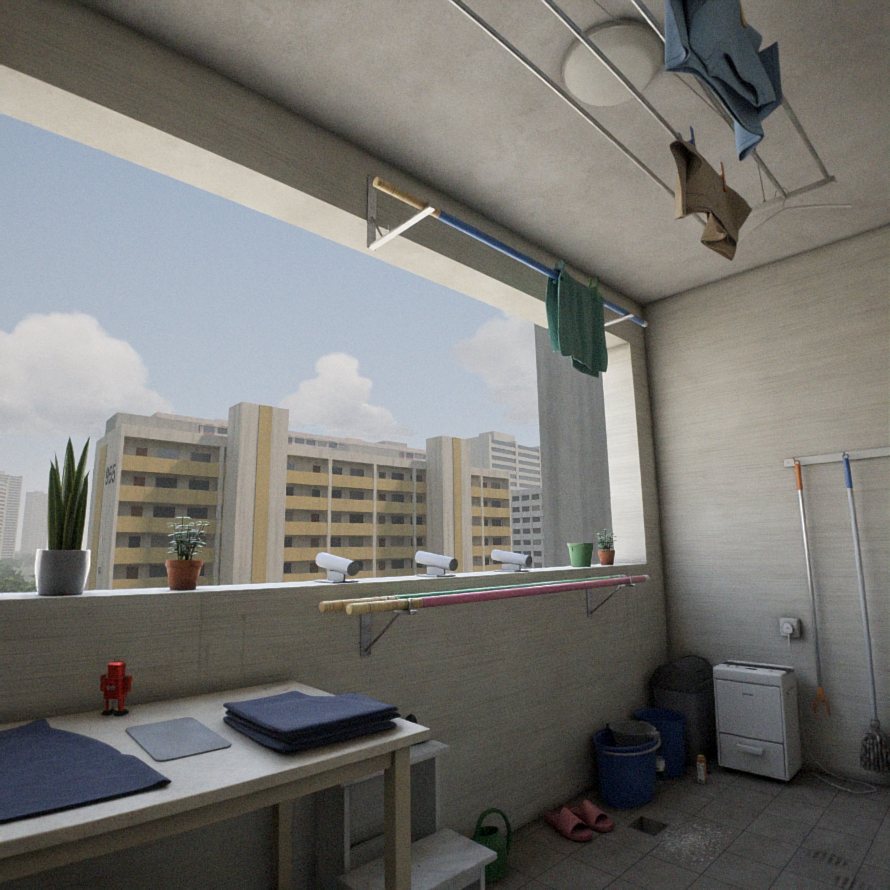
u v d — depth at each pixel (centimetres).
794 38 157.1
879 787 228.1
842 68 166.9
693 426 317.2
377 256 229.7
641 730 252.0
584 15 152.4
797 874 170.4
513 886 173.3
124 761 91.8
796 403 278.1
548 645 239.6
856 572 250.0
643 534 311.3
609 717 263.4
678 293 332.9
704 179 165.4
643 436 326.4
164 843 129.4
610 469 331.7
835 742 246.4
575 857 189.5
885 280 253.7
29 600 119.3
